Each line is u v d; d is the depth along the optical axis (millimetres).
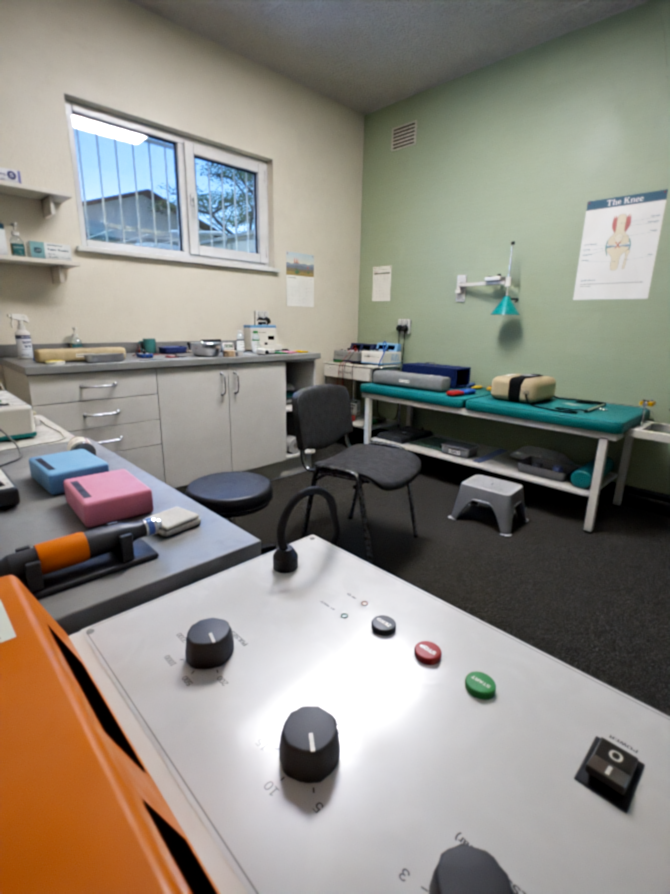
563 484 2689
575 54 2756
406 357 4031
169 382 2542
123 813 154
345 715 267
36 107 2373
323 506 2851
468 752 245
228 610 361
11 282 2445
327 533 2491
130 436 2450
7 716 190
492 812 215
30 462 940
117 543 625
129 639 326
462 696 282
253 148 3265
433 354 3827
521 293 3223
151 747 245
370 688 287
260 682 290
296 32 2821
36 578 548
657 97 2517
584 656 1602
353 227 4088
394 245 3923
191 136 2988
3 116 2290
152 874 137
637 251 2699
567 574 2127
